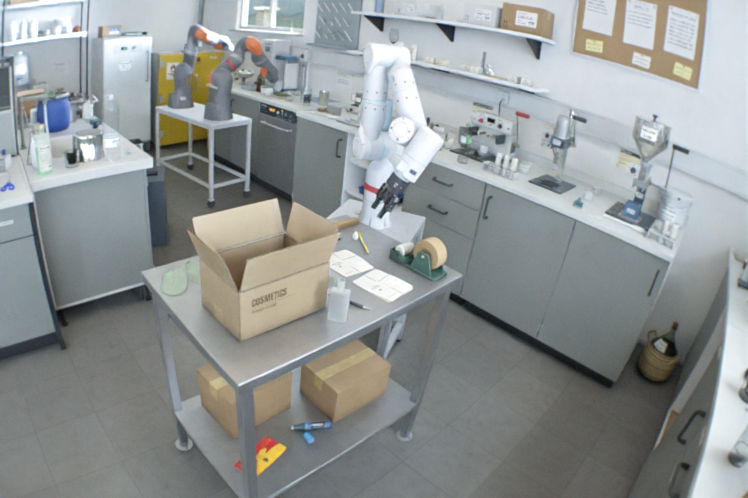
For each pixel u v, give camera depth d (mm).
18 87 4416
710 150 2042
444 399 2172
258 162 4417
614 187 2584
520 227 2450
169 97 4244
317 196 3720
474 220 2676
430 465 1783
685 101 2102
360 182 3603
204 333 1173
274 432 1622
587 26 2460
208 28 5895
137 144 4075
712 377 1141
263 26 5093
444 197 2806
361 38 3957
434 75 3442
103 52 4499
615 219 2128
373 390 1787
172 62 5147
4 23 3959
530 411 2090
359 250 1687
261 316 1175
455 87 3329
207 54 5421
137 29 5215
